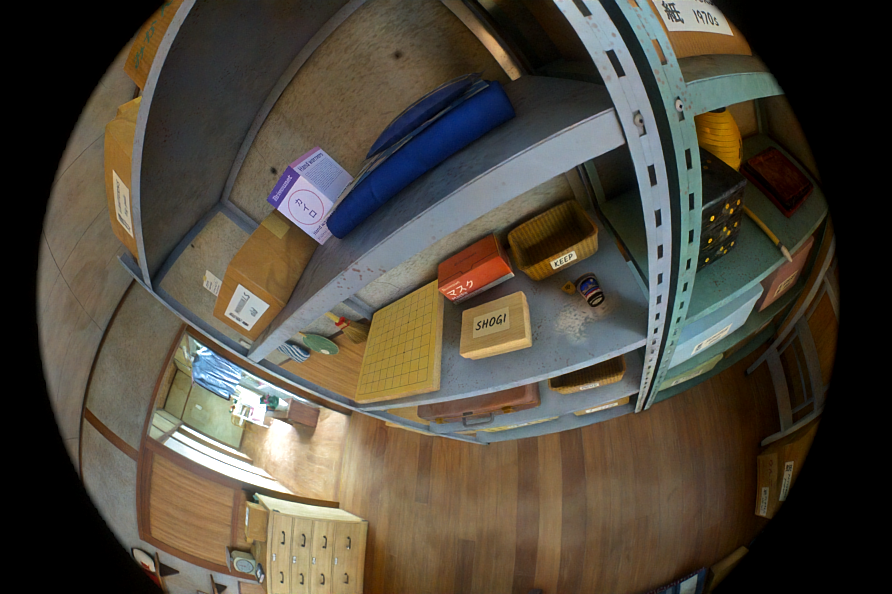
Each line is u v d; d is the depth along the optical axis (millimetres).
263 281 389
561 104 162
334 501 1597
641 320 357
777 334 326
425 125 233
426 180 252
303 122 448
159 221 276
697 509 327
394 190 276
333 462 1982
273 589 483
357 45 315
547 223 597
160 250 340
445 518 1101
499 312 539
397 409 1335
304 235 511
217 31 76
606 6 52
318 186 406
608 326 401
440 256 773
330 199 421
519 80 330
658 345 351
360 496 1552
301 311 329
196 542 452
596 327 417
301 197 408
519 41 290
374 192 275
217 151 354
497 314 540
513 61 328
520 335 472
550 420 1027
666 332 331
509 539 828
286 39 217
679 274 216
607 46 75
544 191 572
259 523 794
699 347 432
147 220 226
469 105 195
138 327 856
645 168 138
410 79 387
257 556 682
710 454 445
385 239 226
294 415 2365
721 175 179
